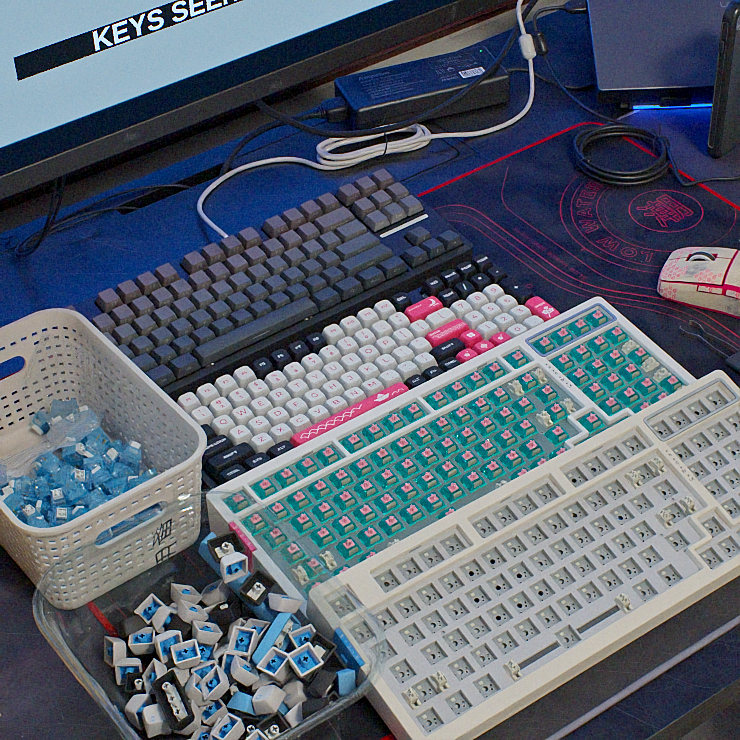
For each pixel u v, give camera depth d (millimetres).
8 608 1226
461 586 1180
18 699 1162
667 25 1732
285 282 1452
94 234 1586
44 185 1822
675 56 1710
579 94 1749
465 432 1292
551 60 1803
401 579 1171
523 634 1163
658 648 1179
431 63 1739
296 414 1334
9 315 1496
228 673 1127
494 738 1124
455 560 1179
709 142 1630
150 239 1577
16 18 1227
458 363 1369
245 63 1376
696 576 1196
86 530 1167
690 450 1270
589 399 1326
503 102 1737
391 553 1175
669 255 1520
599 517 1226
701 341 1424
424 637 1150
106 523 1175
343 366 1378
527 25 1863
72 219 1599
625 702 1147
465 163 1657
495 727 1131
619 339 1375
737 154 1648
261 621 1158
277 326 1417
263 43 1376
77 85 1289
